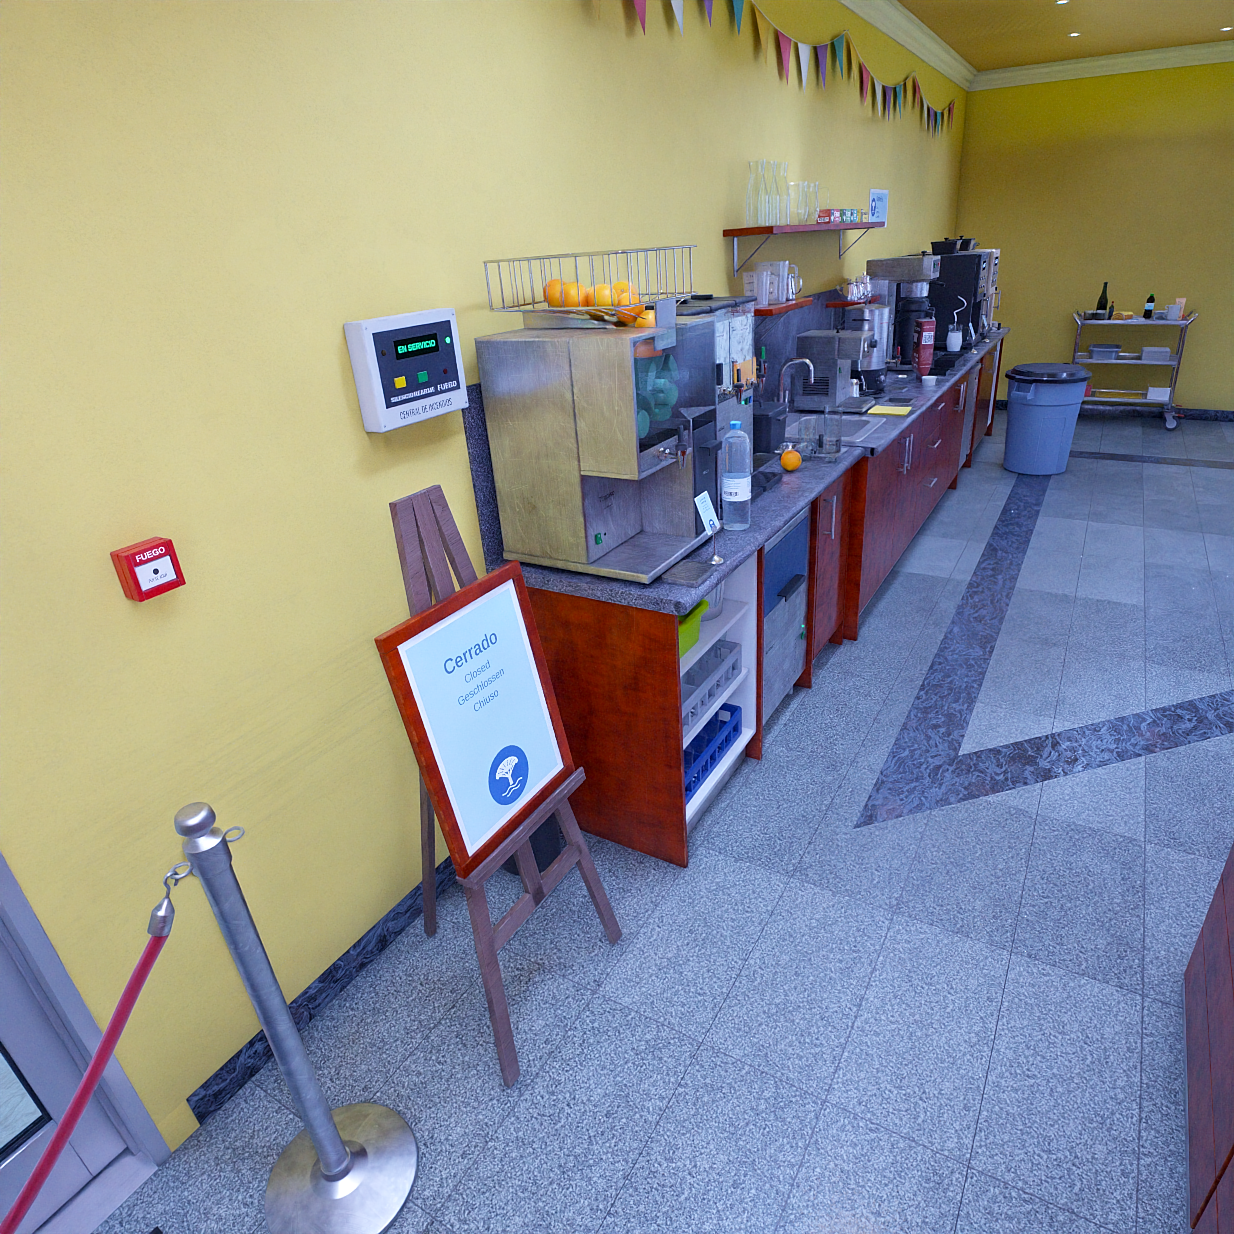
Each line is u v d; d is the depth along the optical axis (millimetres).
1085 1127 1576
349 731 1902
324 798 1868
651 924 2155
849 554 3389
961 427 5173
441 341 1859
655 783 2254
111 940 1466
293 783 1782
